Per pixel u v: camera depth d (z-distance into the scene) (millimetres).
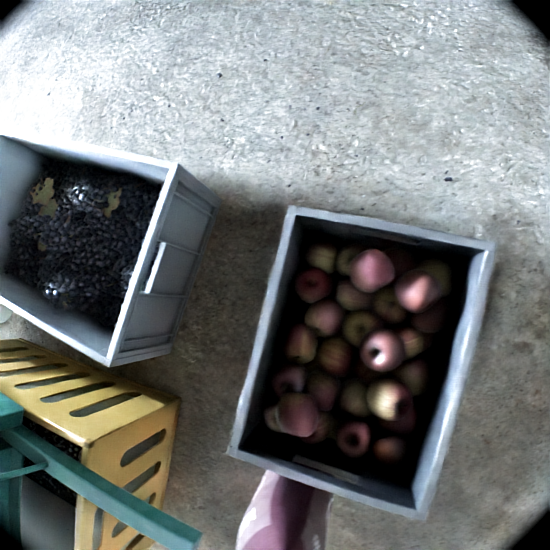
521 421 571
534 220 603
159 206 578
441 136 669
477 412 596
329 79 751
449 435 401
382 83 715
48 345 892
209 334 762
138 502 432
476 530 564
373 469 502
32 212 811
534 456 554
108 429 537
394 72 710
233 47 833
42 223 766
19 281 853
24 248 817
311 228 559
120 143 897
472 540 563
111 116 919
